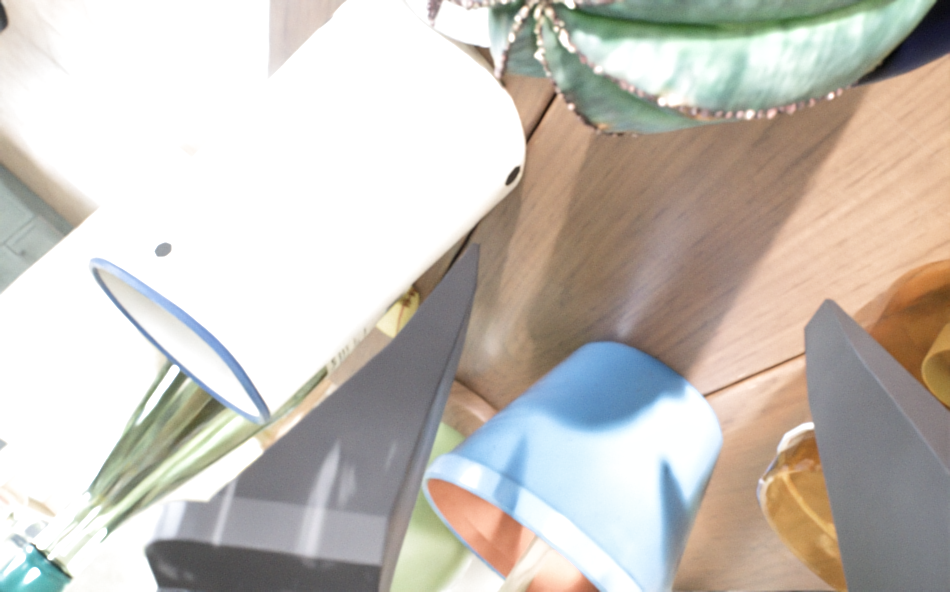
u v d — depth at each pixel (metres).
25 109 4.687
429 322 0.146
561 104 0.370
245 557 0.107
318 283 0.342
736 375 0.438
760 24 0.114
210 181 0.348
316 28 0.451
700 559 0.658
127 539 6.288
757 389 0.436
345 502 0.110
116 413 4.792
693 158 0.343
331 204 0.343
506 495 0.418
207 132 3.220
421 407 0.128
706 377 0.458
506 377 0.639
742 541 0.584
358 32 0.376
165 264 0.331
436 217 0.378
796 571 0.564
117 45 3.152
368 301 0.372
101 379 4.156
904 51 0.147
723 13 0.108
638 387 0.462
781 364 0.413
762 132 0.311
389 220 0.358
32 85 4.253
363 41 0.373
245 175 0.347
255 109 0.369
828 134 0.293
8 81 4.485
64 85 3.920
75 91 3.881
